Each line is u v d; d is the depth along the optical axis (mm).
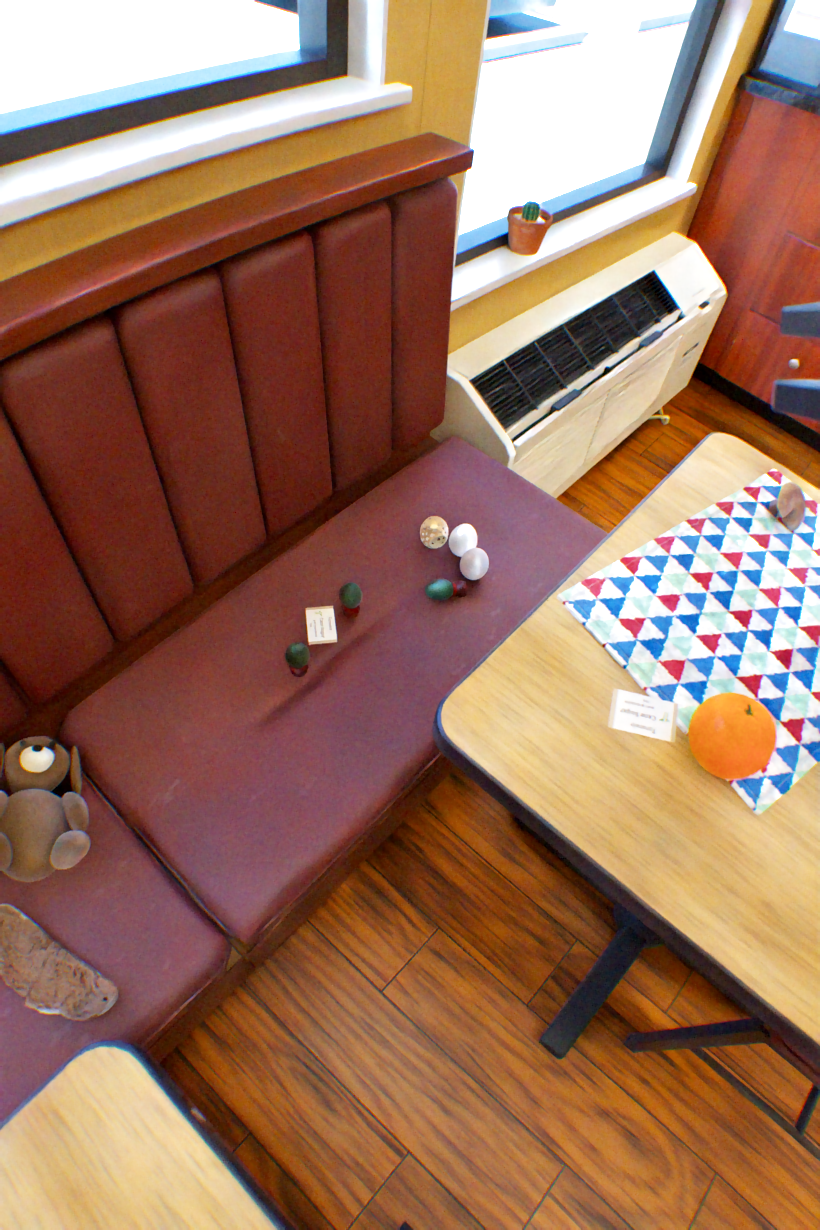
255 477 966
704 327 1824
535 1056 1082
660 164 1645
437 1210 945
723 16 1390
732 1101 1055
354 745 889
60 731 873
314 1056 1059
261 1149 973
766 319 1865
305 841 813
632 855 551
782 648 680
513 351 1365
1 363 607
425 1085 1046
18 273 620
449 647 985
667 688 641
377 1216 935
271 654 959
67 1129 408
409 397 1127
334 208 768
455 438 1245
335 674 951
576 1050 1091
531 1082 1058
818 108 1453
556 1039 1071
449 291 1046
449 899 1227
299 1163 966
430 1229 931
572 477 1714
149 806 818
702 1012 1136
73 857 695
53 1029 665
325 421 1006
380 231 863
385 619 1009
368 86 792
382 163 820
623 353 1543
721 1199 975
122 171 611
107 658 984
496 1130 1014
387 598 1032
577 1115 1033
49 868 726
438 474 1184
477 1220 942
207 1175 402
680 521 777
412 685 946
